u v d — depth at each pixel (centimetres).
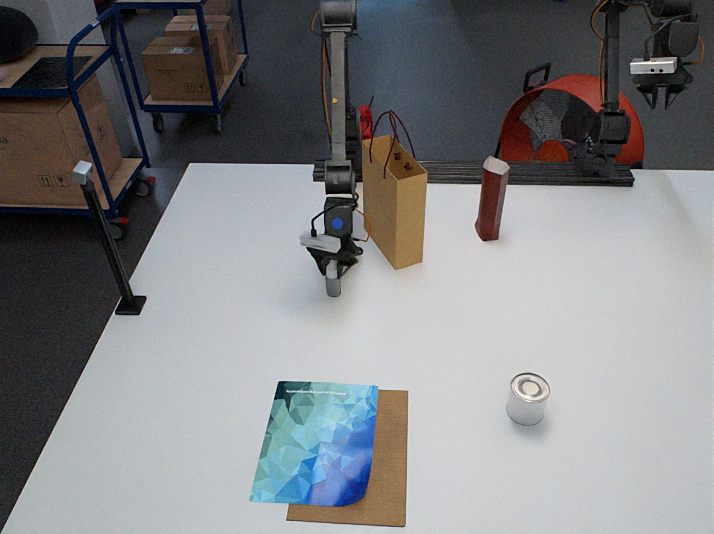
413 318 145.2
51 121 272.5
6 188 299.0
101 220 131.5
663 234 167.9
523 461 115.9
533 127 303.5
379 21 559.6
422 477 113.8
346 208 135.6
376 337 140.7
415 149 382.7
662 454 116.4
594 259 160.4
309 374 132.8
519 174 187.1
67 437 121.6
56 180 293.6
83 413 126.0
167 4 344.1
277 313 147.2
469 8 583.1
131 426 123.4
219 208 180.9
